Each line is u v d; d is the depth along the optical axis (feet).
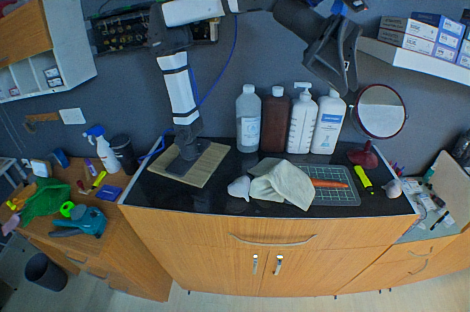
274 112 2.014
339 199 1.742
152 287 2.899
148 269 2.832
